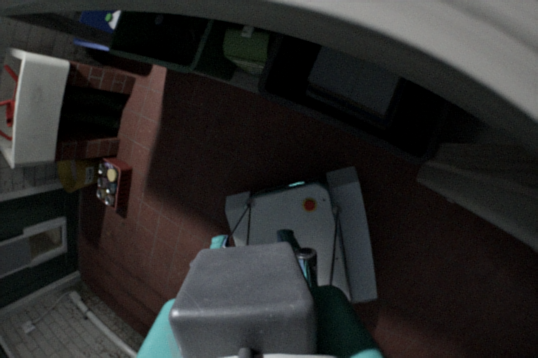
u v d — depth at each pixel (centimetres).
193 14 7.3
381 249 86.3
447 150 37.3
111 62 119.1
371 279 74.0
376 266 87.8
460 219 73.5
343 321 5.8
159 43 83.7
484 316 71.4
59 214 137.2
